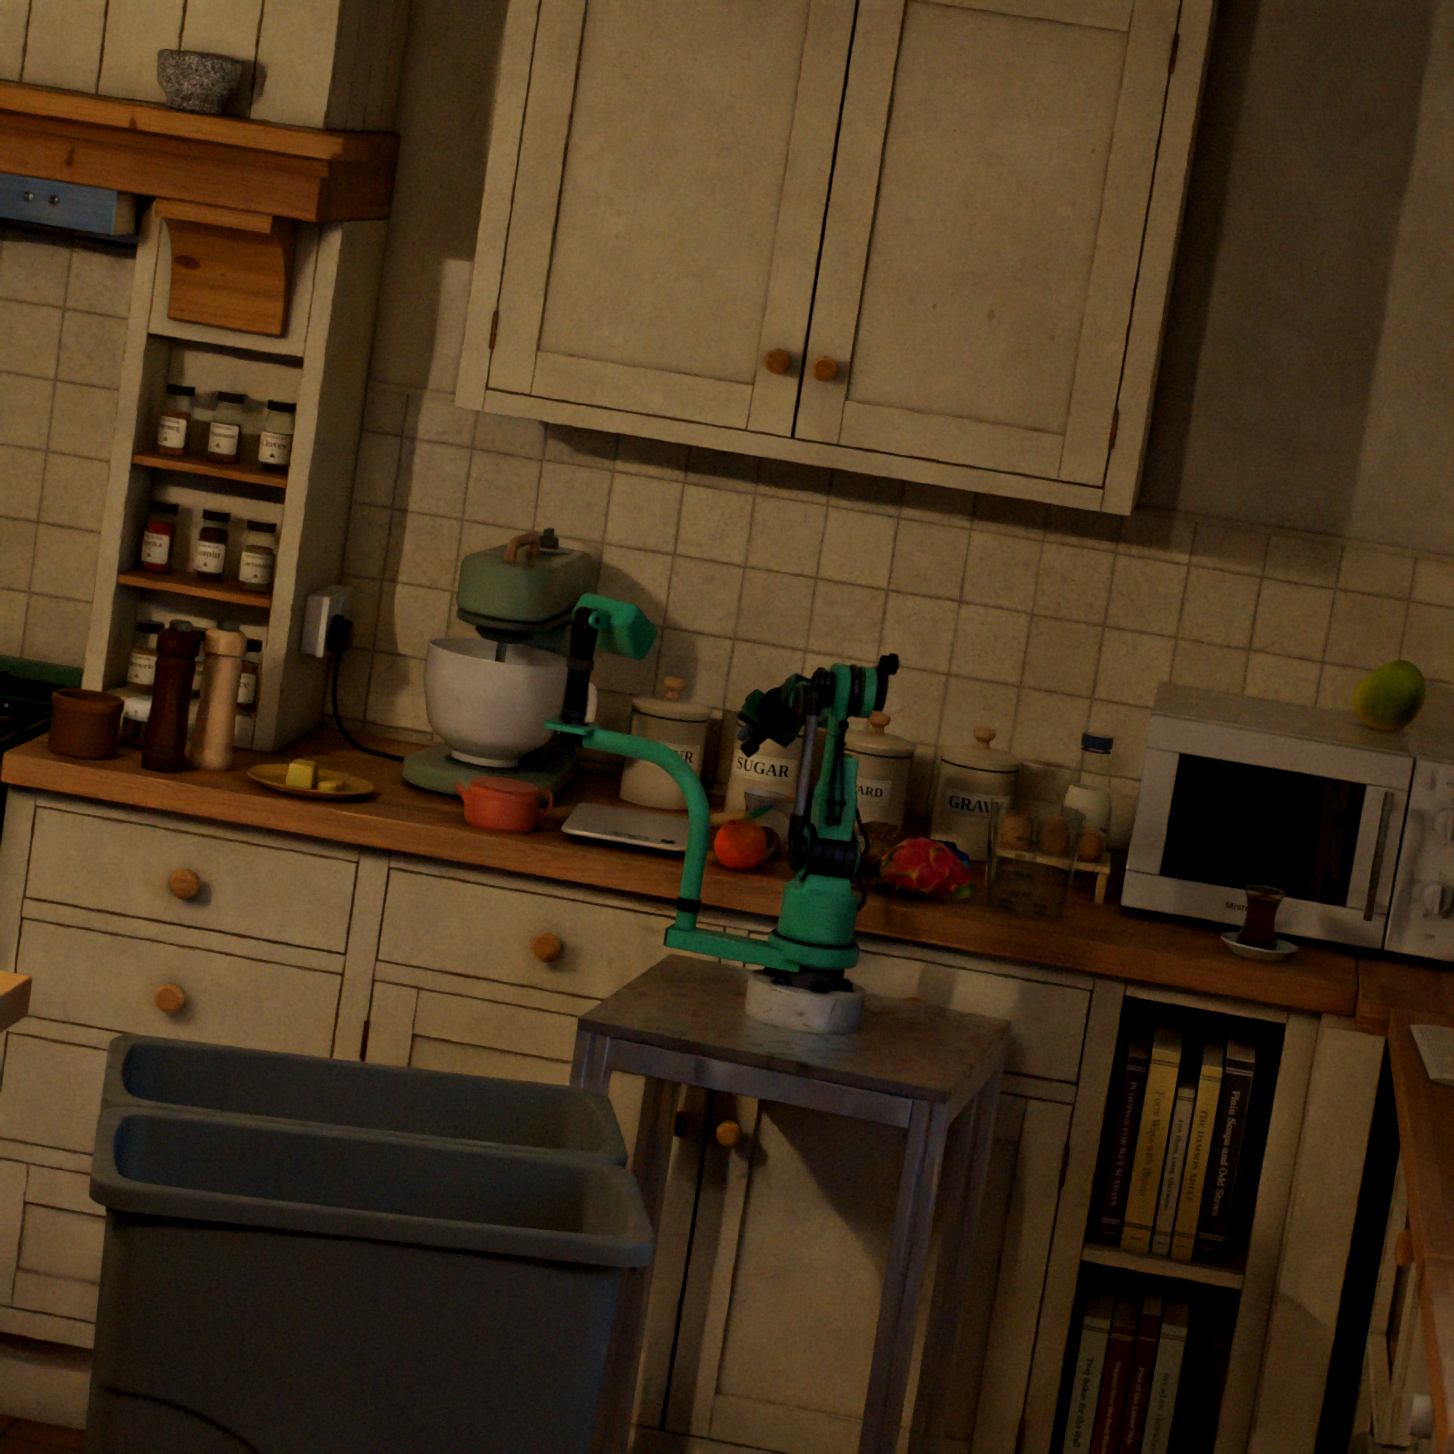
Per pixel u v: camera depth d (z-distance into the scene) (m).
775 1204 5.423
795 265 5.513
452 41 5.868
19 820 5.485
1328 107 5.721
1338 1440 5.947
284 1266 3.705
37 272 5.978
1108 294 5.464
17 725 5.610
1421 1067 4.819
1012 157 5.466
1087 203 5.461
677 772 5.040
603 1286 3.752
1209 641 5.823
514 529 5.933
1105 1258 5.367
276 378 5.792
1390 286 5.740
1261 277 5.761
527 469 5.919
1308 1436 5.242
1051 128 5.455
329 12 5.442
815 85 5.480
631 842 5.392
